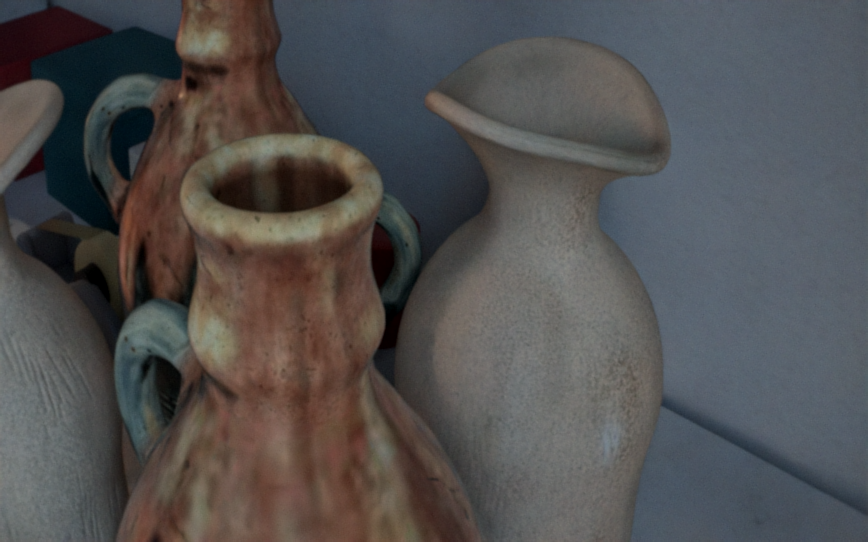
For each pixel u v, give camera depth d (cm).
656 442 65.6
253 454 28.1
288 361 26.9
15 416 38.5
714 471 63.2
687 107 63.0
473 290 45.3
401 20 78.6
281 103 54.2
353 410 29.0
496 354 43.8
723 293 65.3
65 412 40.6
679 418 68.0
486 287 45.0
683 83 62.7
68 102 83.6
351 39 83.3
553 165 40.8
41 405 39.5
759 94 59.0
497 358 43.8
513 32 71.2
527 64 48.6
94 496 42.9
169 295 52.3
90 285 68.9
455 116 40.1
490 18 72.2
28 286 41.5
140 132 85.6
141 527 29.9
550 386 43.4
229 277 26.3
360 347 28.1
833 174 56.9
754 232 62.2
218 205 25.8
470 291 45.3
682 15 61.1
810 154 57.6
